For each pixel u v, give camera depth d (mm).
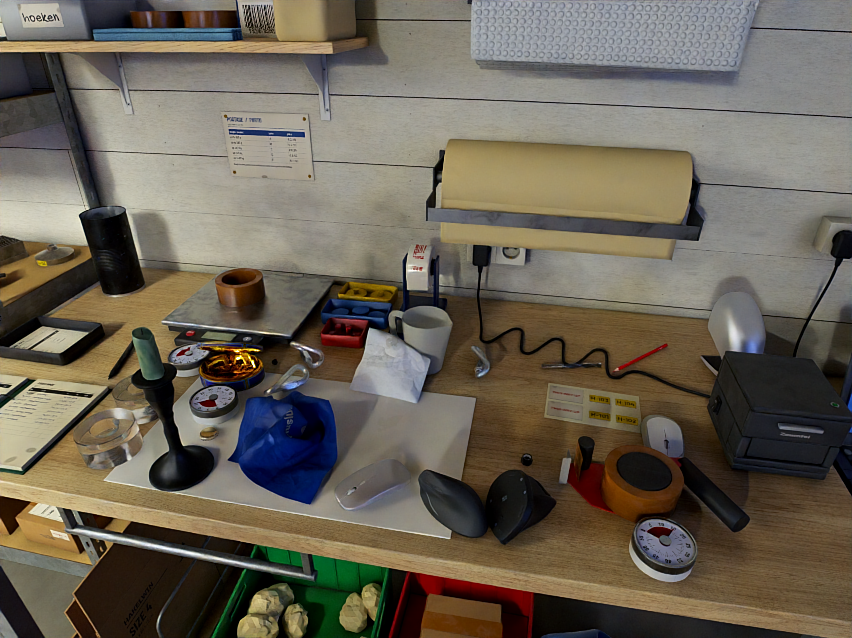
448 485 731
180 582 1324
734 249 1181
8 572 1668
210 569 1528
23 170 1416
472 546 727
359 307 1258
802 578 684
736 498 799
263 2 1021
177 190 1361
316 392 1011
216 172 1318
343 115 1196
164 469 815
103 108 1290
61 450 874
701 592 668
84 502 797
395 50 1112
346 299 1296
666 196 982
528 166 1016
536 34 815
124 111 1284
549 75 1083
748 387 823
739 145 1079
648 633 1528
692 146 1097
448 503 742
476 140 1070
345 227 1327
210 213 1376
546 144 1045
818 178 1081
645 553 684
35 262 1386
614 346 1160
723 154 1093
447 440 903
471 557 712
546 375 1067
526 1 795
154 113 1273
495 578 706
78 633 1146
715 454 879
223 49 959
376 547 725
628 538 739
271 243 1386
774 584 677
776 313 1232
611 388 1032
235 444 889
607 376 1066
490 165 1026
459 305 1314
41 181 1422
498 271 1309
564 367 1089
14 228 1515
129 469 838
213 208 1368
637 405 987
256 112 1228
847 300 1187
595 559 710
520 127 1141
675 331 1216
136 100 1265
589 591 686
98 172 1378
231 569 1636
